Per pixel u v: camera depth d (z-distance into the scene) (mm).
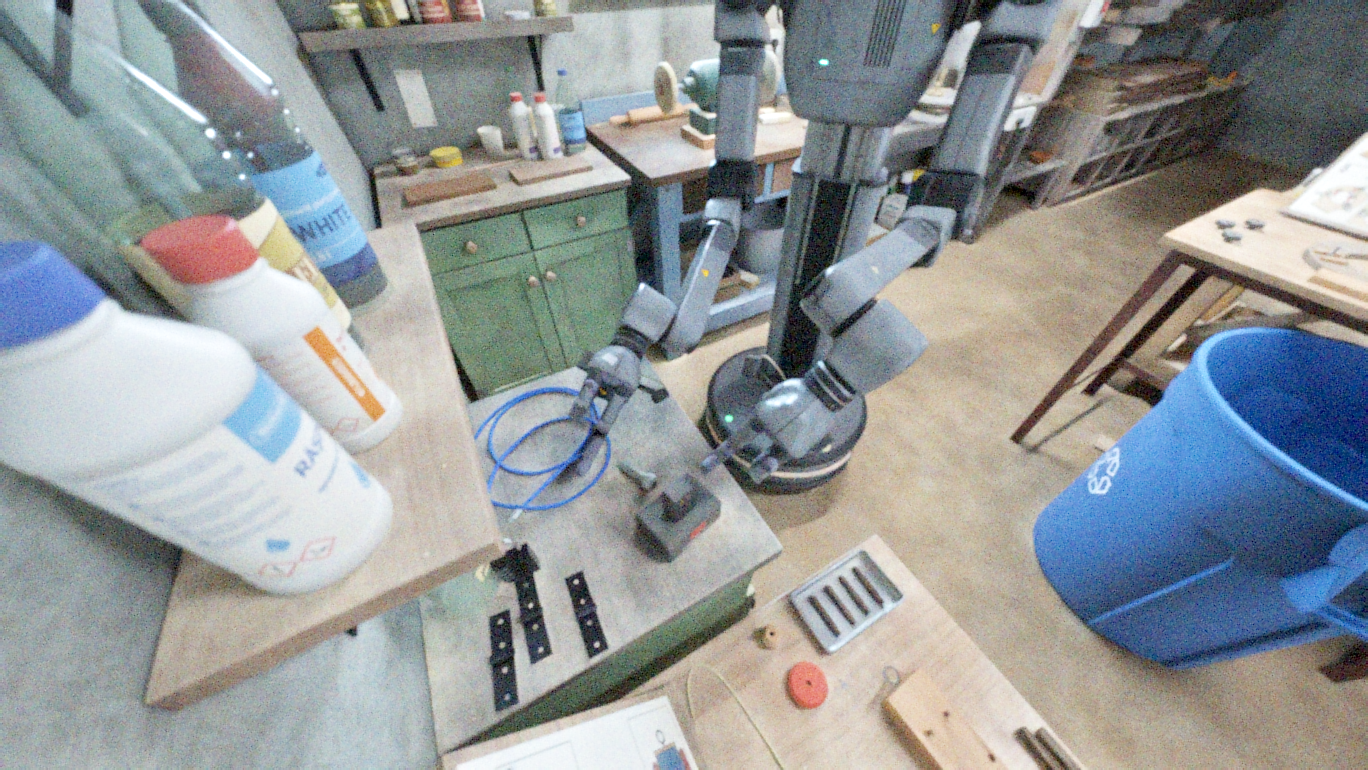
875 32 753
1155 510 1059
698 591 572
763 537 623
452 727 474
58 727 182
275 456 201
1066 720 1158
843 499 1611
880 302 463
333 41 1204
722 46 851
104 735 196
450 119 1612
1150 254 2842
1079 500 1302
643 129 1802
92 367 153
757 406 510
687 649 763
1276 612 944
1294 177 3740
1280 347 1091
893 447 1775
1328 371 1081
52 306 143
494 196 1389
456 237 1358
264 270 241
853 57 786
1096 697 1193
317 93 1269
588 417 778
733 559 601
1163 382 1736
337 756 325
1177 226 3114
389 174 1517
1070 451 1760
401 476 304
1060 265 2749
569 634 537
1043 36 668
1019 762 529
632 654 614
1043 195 3202
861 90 816
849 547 1485
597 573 588
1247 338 1081
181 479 174
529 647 525
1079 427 1846
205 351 179
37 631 188
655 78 1505
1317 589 812
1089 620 1299
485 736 524
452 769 319
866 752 535
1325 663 1248
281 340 247
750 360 537
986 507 1588
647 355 2164
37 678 182
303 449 215
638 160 1554
